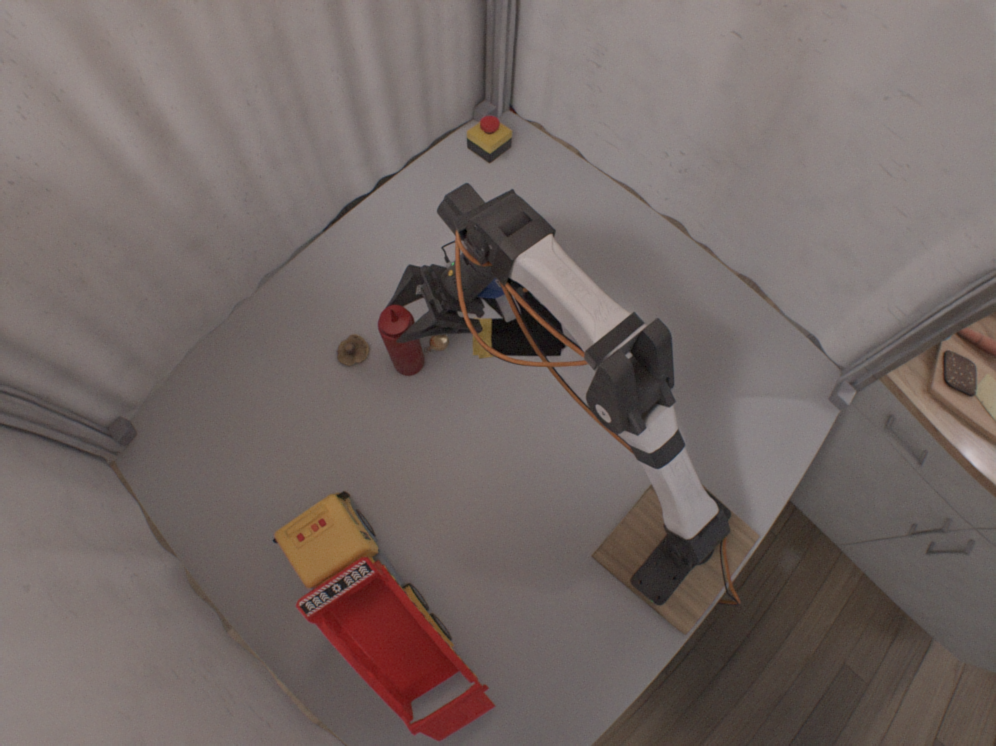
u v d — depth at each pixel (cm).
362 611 69.6
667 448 65.0
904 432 100.5
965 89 48.4
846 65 56.0
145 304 77.0
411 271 76.9
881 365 83.6
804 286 92.1
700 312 100.4
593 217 106.9
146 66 50.4
